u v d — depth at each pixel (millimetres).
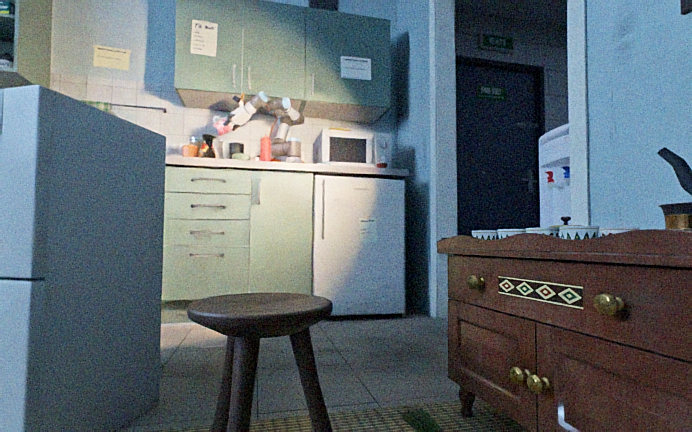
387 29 2500
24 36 2060
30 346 677
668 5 972
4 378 682
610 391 552
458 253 898
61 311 735
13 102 708
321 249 2039
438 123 2203
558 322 638
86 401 789
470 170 3035
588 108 1195
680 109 939
